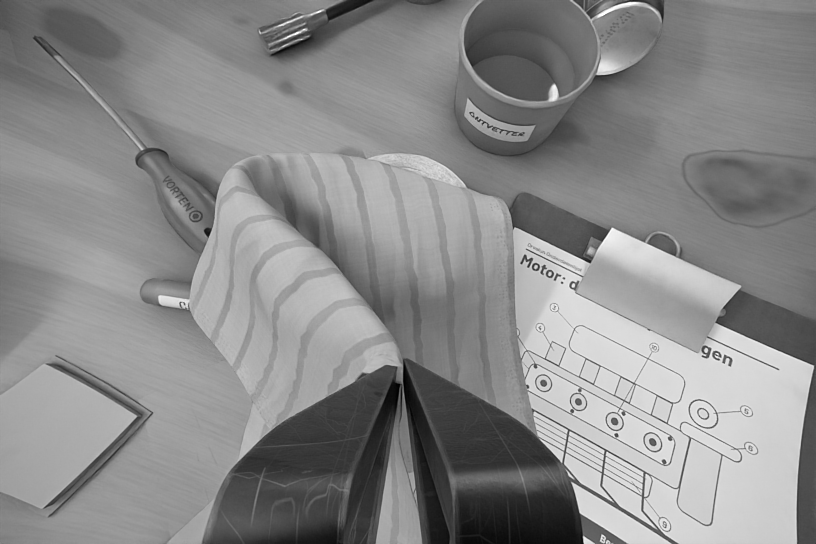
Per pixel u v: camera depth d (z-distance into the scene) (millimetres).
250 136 333
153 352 281
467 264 260
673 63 381
